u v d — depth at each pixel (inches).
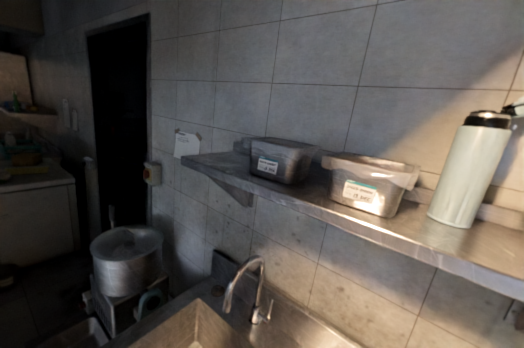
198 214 47.12
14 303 69.74
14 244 76.85
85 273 84.19
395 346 26.41
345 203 19.28
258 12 31.46
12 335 60.69
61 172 89.01
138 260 39.75
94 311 48.60
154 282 44.49
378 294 26.75
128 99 175.04
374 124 24.49
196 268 50.59
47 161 99.72
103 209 86.98
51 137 119.88
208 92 40.04
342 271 29.16
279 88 31.12
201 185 45.07
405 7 21.50
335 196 19.71
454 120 20.45
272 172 23.36
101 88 76.46
